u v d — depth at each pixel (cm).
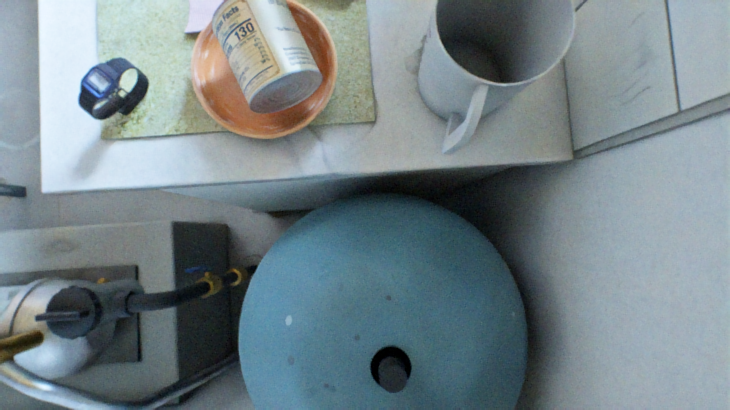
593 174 42.8
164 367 90.5
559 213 50.5
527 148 45.5
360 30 45.8
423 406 41.9
